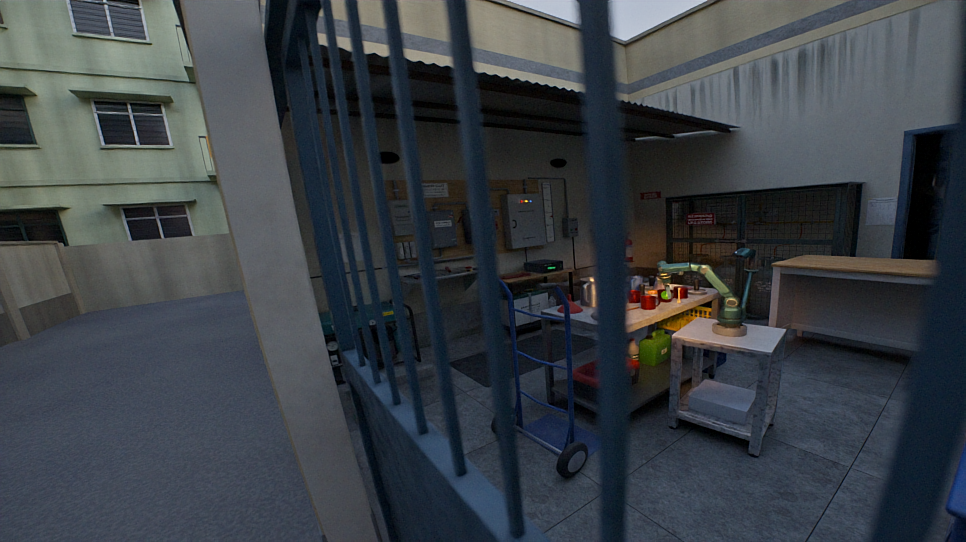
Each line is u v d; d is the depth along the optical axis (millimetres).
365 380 703
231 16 672
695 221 3722
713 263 4178
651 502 1358
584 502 1392
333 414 891
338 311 869
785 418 1813
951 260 79
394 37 307
